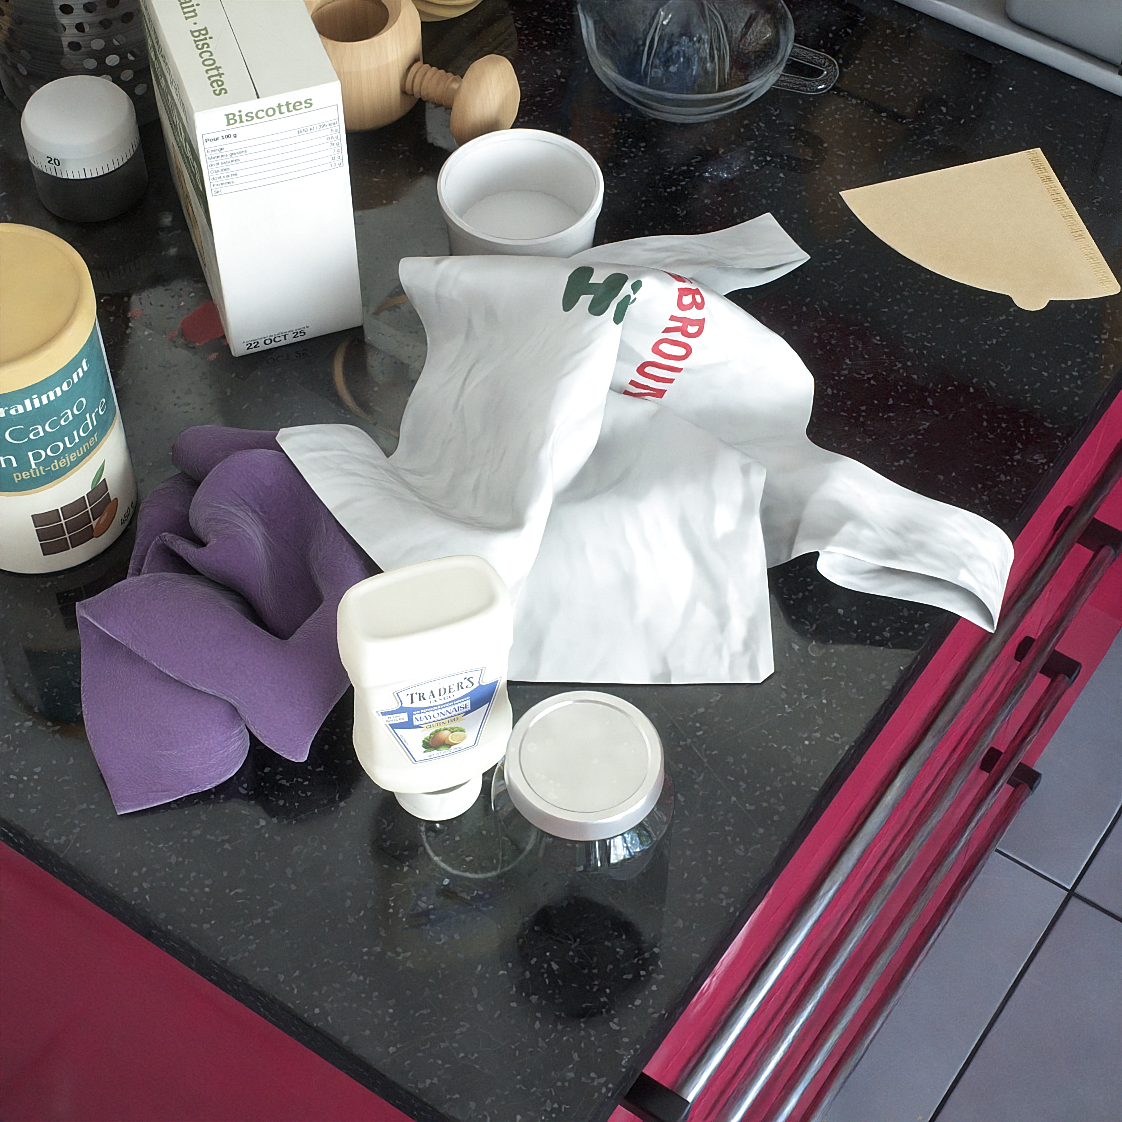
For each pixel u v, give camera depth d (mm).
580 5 1327
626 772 887
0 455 990
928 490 1101
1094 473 1389
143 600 981
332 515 1020
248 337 1141
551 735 897
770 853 976
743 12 1324
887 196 1227
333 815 986
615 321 1023
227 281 1105
